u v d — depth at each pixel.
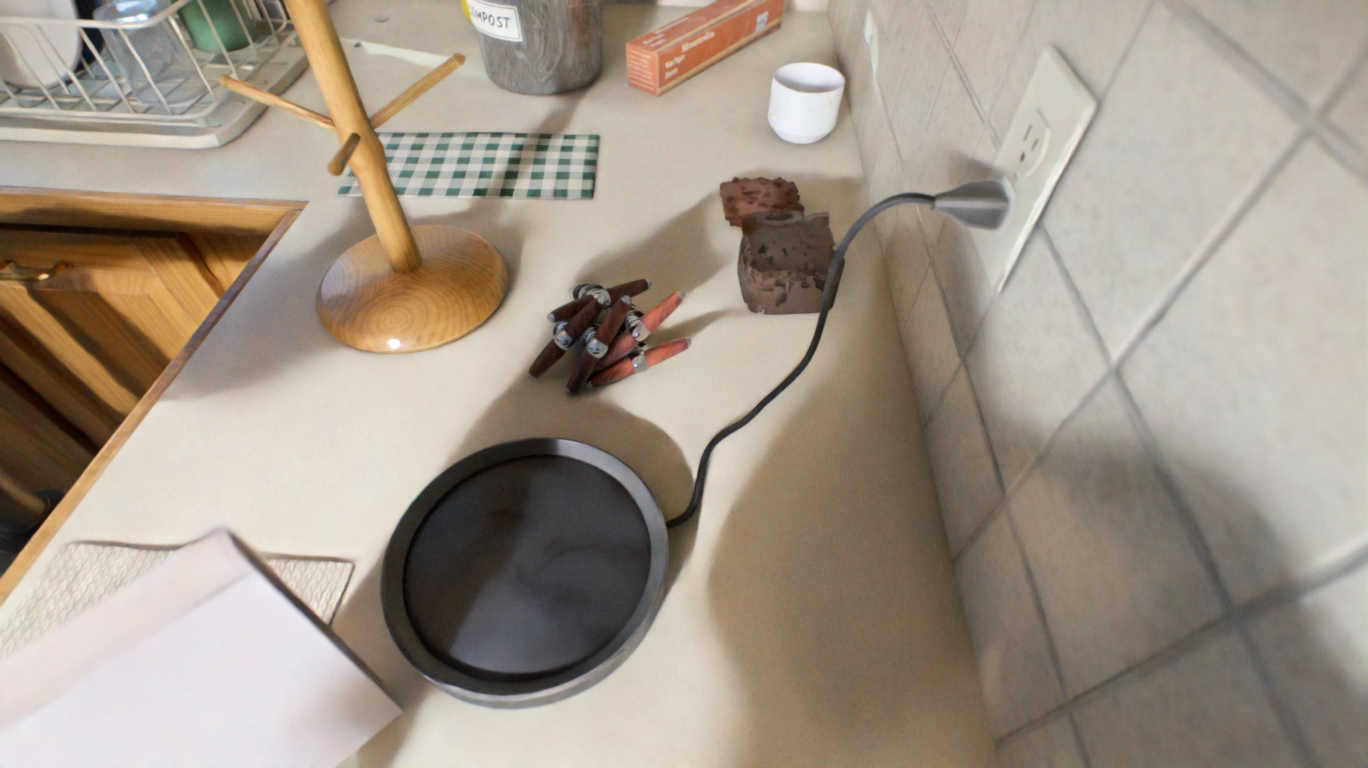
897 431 0.501
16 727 0.189
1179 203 0.244
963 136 0.456
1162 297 0.250
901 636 0.398
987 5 0.429
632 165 0.746
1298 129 0.196
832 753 0.356
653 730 0.362
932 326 0.493
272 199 0.693
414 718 0.364
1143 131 0.267
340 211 0.680
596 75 0.885
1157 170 0.257
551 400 0.517
